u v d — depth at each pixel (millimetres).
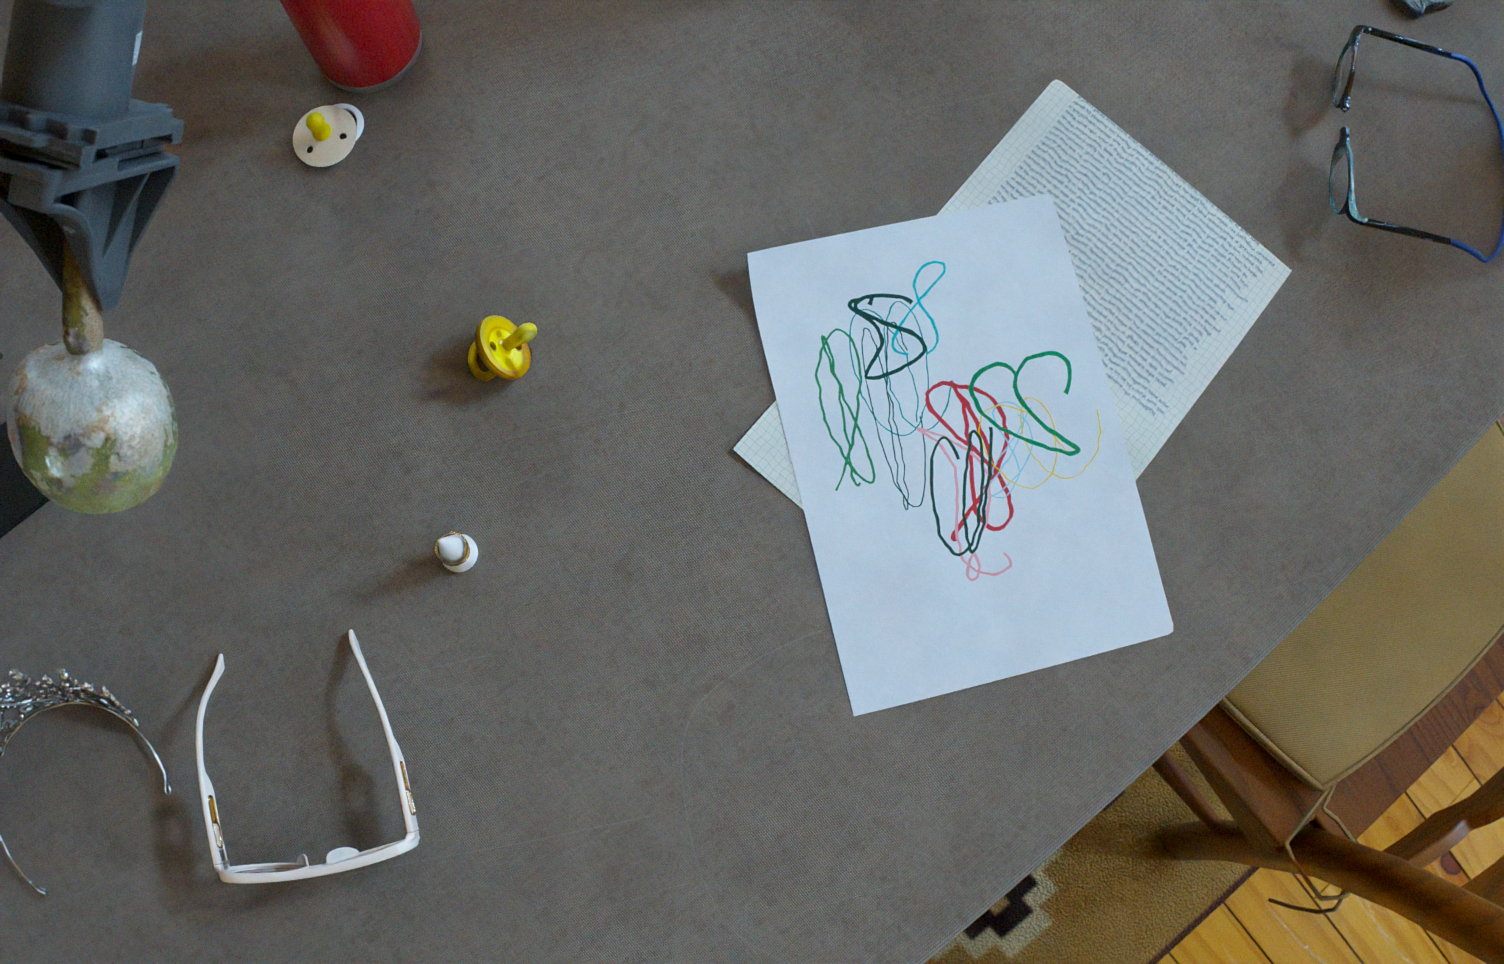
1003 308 884
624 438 872
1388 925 1546
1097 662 848
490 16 922
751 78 913
